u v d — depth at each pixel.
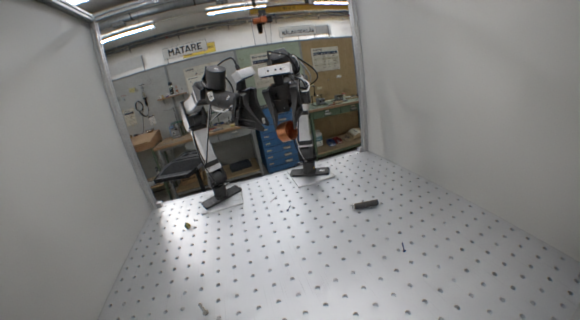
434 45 0.577
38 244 0.309
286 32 3.109
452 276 0.377
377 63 0.892
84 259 0.435
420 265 0.434
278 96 0.597
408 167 0.872
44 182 0.370
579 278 0.224
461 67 0.509
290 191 0.911
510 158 0.423
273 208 0.811
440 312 0.316
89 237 0.482
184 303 0.452
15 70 0.307
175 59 5.261
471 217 0.517
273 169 3.167
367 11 0.829
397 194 0.730
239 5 4.165
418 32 0.620
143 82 2.730
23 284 0.243
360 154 1.142
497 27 0.365
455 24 0.477
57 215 0.388
